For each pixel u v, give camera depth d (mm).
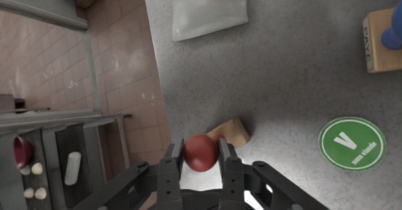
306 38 173
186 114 242
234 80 209
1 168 1123
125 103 1632
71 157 1156
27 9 1427
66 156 1317
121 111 1663
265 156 195
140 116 1548
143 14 1488
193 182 241
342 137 159
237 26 204
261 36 192
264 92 193
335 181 166
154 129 1477
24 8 1409
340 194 164
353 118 155
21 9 1408
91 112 1716
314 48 170
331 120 166
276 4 184
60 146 1355
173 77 250
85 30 1881
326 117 168
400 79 142
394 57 127
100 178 1660
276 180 108
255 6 194
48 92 2342
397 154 145
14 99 2642
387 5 144
